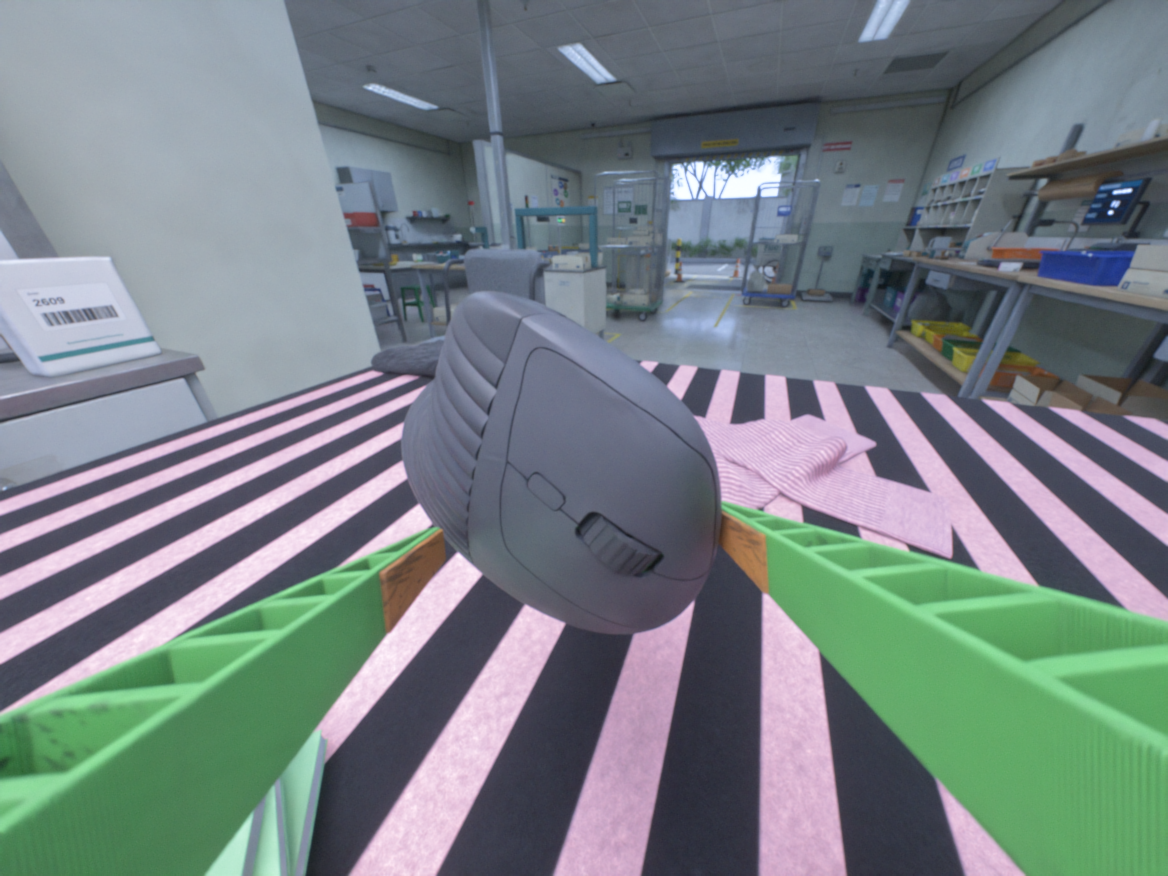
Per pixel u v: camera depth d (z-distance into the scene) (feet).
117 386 1.826
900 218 19.948
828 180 20.403
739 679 0.712
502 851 0.516
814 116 18.685
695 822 0.540
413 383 2.135
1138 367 6.811
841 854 0.511
